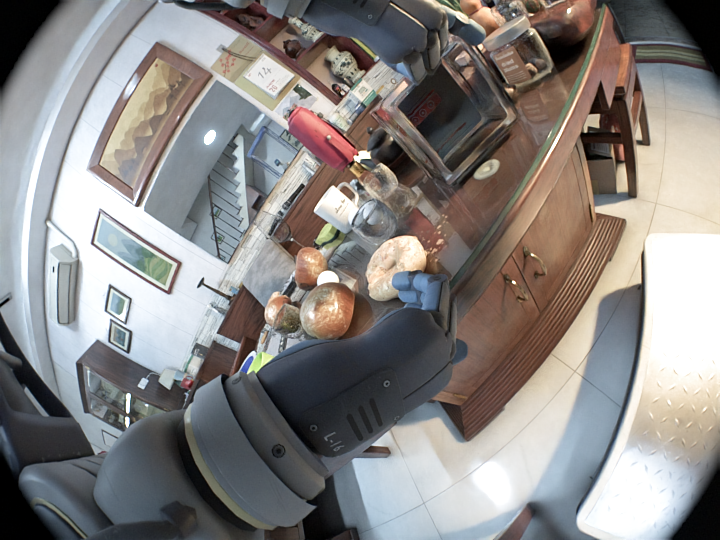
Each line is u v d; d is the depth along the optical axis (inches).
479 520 12.56
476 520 12.75
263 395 2.38
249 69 40.75
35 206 21.92
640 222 13.15
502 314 15.41
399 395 2.97
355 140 49.62
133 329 55.91
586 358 14.21
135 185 41.78
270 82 43.71
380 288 8.93
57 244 34.55
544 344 17.17
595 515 4.03
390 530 17.46
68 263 35.75
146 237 48.70
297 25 40.84
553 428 13.45
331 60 49.41
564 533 6.28
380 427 3.02
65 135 23.49
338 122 48.87
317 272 16.91
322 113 52.19
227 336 59.74
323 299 11.06
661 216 10.78
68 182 30.96
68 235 36.21
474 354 16.32
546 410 14.92
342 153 16.60
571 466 10.12
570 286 16.91
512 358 18.45
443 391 17.16
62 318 37.79
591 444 9.88
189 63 34.02
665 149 9.91
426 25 3.30
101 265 44.95
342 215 18.85
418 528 15.75
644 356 7.04
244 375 2.77
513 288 14.54
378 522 19.19
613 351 12.24
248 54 39.32
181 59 32.57
